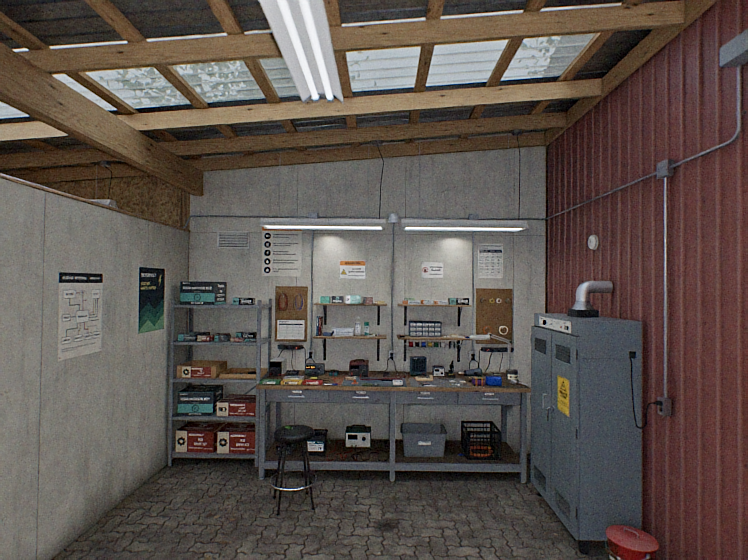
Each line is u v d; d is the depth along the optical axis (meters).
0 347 2.443
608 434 2.967
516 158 4.809
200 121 3.535
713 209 2.390
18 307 2.561
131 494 3.741
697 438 2.471
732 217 2.260
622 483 2.961
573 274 4.128
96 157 4.211
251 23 2.549
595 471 2.963
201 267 4.809
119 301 3.548
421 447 4.219
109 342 3.423
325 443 4.266
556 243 4.537
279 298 4.754
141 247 3.864
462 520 3.379
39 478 2.733
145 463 3.969
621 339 2.977
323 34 1.606
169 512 3.449
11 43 2.570
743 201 2.193
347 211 4.809
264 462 4.062
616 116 3.396
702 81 2.484
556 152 4.565
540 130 4.804
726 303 2.293
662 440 2.802
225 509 3.512
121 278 3.572
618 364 2.975
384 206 4.808
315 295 4.796
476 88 3.527
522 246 4.791
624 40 3.046
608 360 2.975
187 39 2.576
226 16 2.406
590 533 2.956
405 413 4.768
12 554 2.538
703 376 2.452
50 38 2.550
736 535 2.213
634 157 3.147
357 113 3.529
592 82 3.522
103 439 3.362
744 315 2.179
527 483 4.032
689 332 2.567
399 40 2.568
